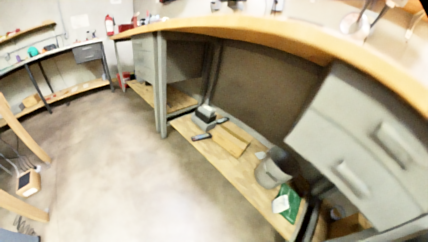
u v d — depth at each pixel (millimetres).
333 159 166
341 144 144
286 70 544
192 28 398
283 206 428
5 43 797
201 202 723
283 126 698
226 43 754
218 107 1179
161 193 767
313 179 570
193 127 996
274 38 224
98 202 696
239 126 1047
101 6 1367
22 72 1239
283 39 193
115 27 1742
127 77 2016
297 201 505
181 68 925
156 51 690
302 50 222
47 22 972
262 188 597
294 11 328
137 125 1292
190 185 811
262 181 588
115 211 666
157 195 757
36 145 746
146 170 894
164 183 820
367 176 90
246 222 610
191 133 941
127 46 2102
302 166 636
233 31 312
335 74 120
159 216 660
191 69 985
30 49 982
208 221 635
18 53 1033
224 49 845
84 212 637
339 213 370
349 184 130
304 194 510
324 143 182
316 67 362
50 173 810
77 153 987
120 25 1640
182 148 1061
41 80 1539
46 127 1275
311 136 208
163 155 1001
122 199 726
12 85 1216
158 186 803
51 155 949
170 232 595
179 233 591
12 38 810
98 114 1462
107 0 1341
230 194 754
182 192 774
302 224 523
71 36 1435
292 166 519
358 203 104
